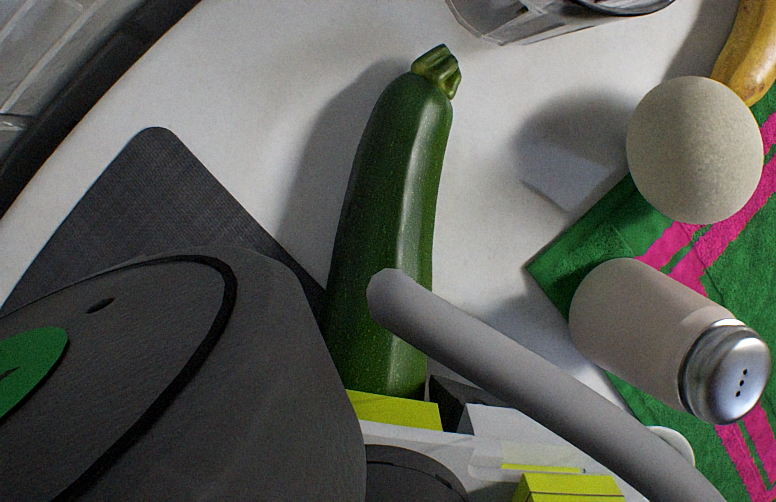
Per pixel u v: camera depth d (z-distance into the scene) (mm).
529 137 268
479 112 263
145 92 241
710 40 273
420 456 143
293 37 247
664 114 220
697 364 180
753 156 209
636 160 237
